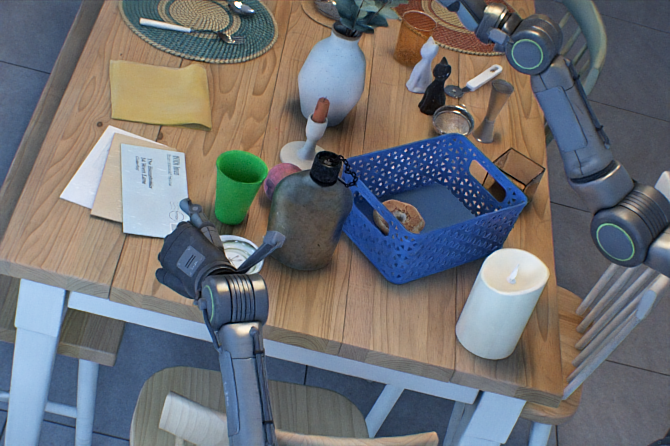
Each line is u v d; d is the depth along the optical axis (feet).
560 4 15.563
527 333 7.175
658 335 11.410
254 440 5.522
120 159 7.363
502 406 7.131
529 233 7.854
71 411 8.406
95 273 6.682
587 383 10.721
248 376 5.597
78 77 7.887
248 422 5.544
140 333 9.888
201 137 7.749
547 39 6.516
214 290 5.641
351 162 7.337
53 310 6.946
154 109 7.808
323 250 7.034
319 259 7.074
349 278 7.146
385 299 7.091
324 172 6.698
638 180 13.156
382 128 8.285
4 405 9.050
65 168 7.233
